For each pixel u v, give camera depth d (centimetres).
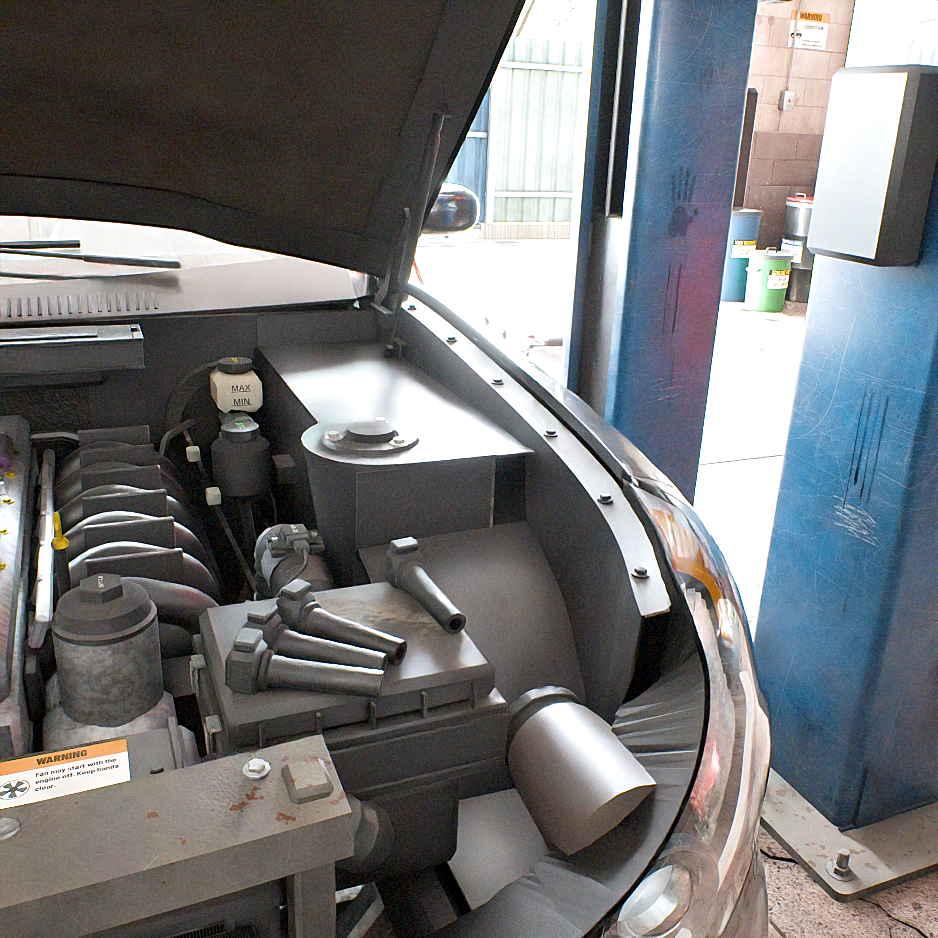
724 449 376.8
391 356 159.7
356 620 87.2
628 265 212.6
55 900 51.8
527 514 118.9
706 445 380.7
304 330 165.7
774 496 330.0
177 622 98.1
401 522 112.5
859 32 147.1
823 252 148.4
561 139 1021.7
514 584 109.7
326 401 133.6
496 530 117.1
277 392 146.8
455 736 80.5
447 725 80.0
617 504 101.0
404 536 113.3
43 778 62.8
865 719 161.8
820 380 162.7
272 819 58.0
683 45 198.2
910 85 129.8
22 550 111.9
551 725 79.9
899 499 149.1
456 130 135.4
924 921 152.4
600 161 232.6
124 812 57.2
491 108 974.1
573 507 106.7
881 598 154.7
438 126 128.2
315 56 117.7
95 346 133.2
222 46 115.0
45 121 123.7
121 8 109.1
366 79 123.1
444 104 129.2
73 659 84.9
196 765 61.9
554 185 1039.5
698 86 202.7
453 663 80.9
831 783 169.9
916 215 137.1
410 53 120.7
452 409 131.6
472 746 81.6
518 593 108.6
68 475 133.1
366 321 169.5
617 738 78.3
